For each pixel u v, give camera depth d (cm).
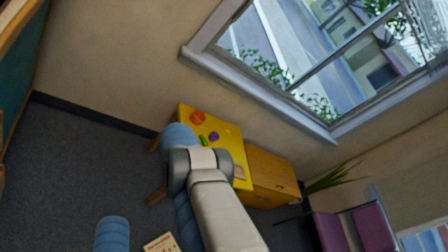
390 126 197.9
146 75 125.2
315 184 235.0
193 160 6.2
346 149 224.5
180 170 5.9
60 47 102.8
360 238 200.2
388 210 191.5
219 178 5.8
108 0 89.1
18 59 71.3
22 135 114.8
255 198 193.8
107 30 100.3
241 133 181.6
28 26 66.7
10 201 98.2
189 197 5.6
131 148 158.6
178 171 5.9
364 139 212.1
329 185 224.9
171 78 129.2
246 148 183.0
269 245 203.4
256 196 190.2
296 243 230.6
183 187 6.0
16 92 85.9
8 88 72.0
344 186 241.4
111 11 93.3
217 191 5.3
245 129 177.8
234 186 133.6
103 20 96.0
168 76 127.8
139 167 155.8
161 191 132.8
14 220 96.0
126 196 140.3
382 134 208.2
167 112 152.0
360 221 204.4
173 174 5.9
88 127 144.2
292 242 227.1
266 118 169.5
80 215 117.9
